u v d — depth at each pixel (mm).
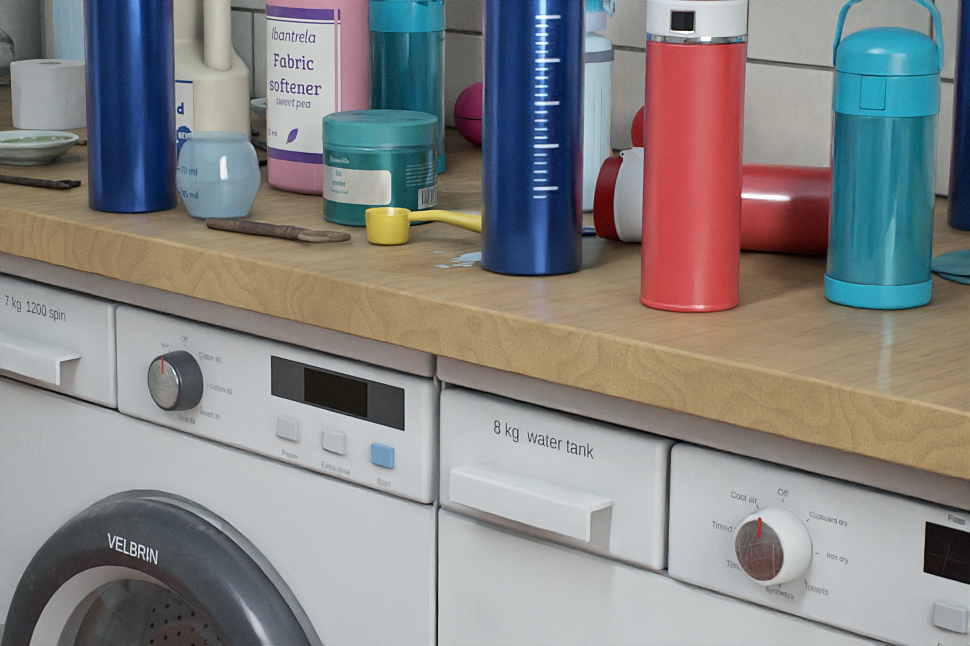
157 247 1863
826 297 1644
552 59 1690
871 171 1599
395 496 1786
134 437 2007
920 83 1589
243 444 1894
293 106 2061
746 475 1529
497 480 1660
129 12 1939
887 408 1388
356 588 1830
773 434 1453
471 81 2462
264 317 1855
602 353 1542
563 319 1583
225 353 1893
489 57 1706
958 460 1358
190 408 1928
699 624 1584
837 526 1483
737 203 1605
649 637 1618
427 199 1931
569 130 1709
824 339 1528
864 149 1598
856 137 1600
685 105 1576
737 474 1534
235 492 1920
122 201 1971
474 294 1661
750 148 2215
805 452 1495
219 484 1933
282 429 1850
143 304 1965
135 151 1963
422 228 1916
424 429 1742
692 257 1596
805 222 1776
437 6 2159
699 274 1599
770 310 1615
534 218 1712
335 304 1722
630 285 1695
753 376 1456
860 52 1590
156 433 1984
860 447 1406
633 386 1527
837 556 1486
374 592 1815
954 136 1916
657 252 1606
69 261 1950
